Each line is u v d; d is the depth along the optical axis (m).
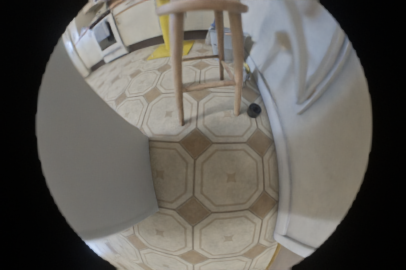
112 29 0.546
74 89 0.083
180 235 0.253
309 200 0.146
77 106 0.098
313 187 0.154
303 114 0.254
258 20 0.380
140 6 0.439
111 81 0.735
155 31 0.819
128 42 0.852
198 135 0.460
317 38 0.090
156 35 0.873
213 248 0.215
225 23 0.770
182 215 0.303
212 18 0.724
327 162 0.128
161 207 0.315
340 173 0.065
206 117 0.500
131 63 0.851
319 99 0.172
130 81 0.680
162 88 0.605
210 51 0.828
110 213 0.100
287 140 0.345
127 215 0.146
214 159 0.410
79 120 0.104
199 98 0.555
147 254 0.153
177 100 0.353
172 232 0.259
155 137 0.459
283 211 0.238
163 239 0.233
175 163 0.405
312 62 0.162
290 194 0.248
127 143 0.282
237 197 0.334
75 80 0.081
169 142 0.447
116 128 0.240
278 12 0.186
